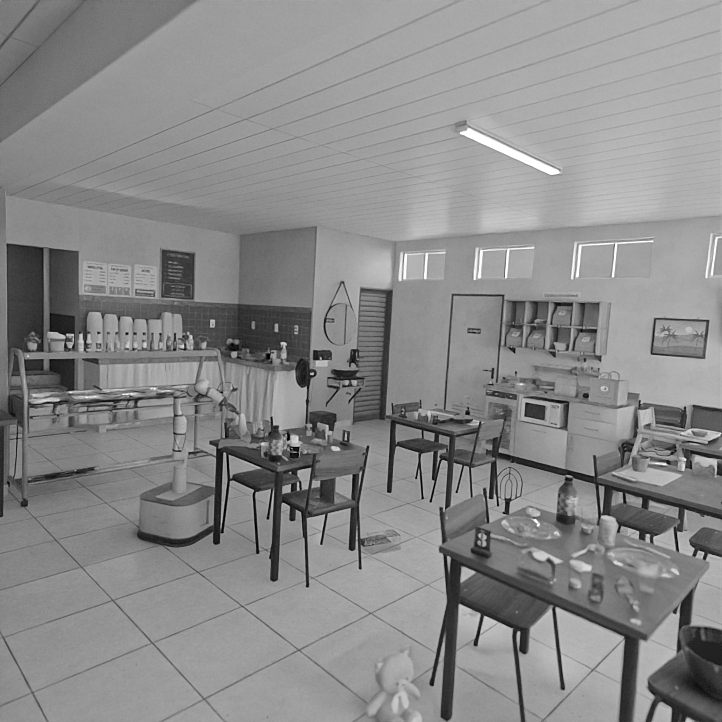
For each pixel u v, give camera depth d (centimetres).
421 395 822.5
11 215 659.0
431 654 279.1
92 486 499.4
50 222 687.7
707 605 347.4
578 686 262.5
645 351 598.9
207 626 292.8
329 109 310.6
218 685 248.9
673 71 246.7
